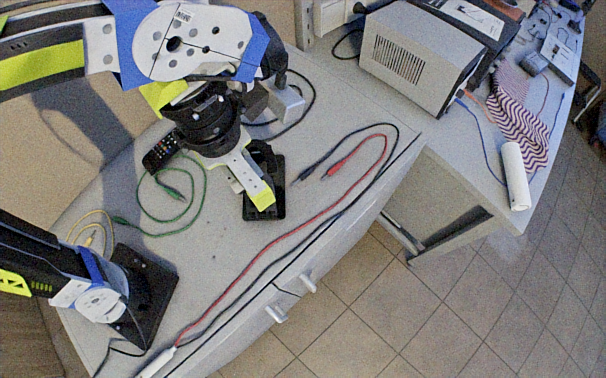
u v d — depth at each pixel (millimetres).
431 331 1112
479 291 1158
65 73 99
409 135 481
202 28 141
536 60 626
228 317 385
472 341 1076
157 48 131
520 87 616
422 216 912
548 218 1261
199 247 424
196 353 367
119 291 314
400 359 1078
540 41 732
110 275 321
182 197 455
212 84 197
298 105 263
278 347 1124
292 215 436
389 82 597
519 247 1217
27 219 385
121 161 491
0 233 142
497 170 528
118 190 468
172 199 455
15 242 158
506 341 1055
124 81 134
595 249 1163
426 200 825
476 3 538
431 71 481
